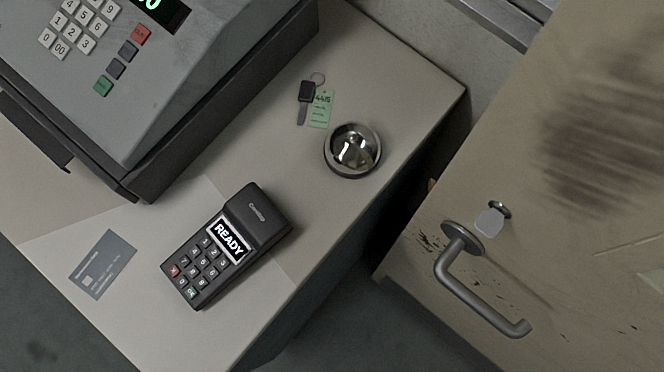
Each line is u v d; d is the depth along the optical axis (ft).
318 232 2.343
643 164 0.994
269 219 2.185
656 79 0.816
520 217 1.595
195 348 2.203
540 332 2.475
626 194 1.116
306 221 2.357
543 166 1.265
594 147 1.060
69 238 2.332
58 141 2.210
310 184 2.405
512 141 1.274
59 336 5.087
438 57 2.547
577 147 1.101
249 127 2.483
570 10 0.828
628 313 1.597
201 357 2.193
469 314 3.301
